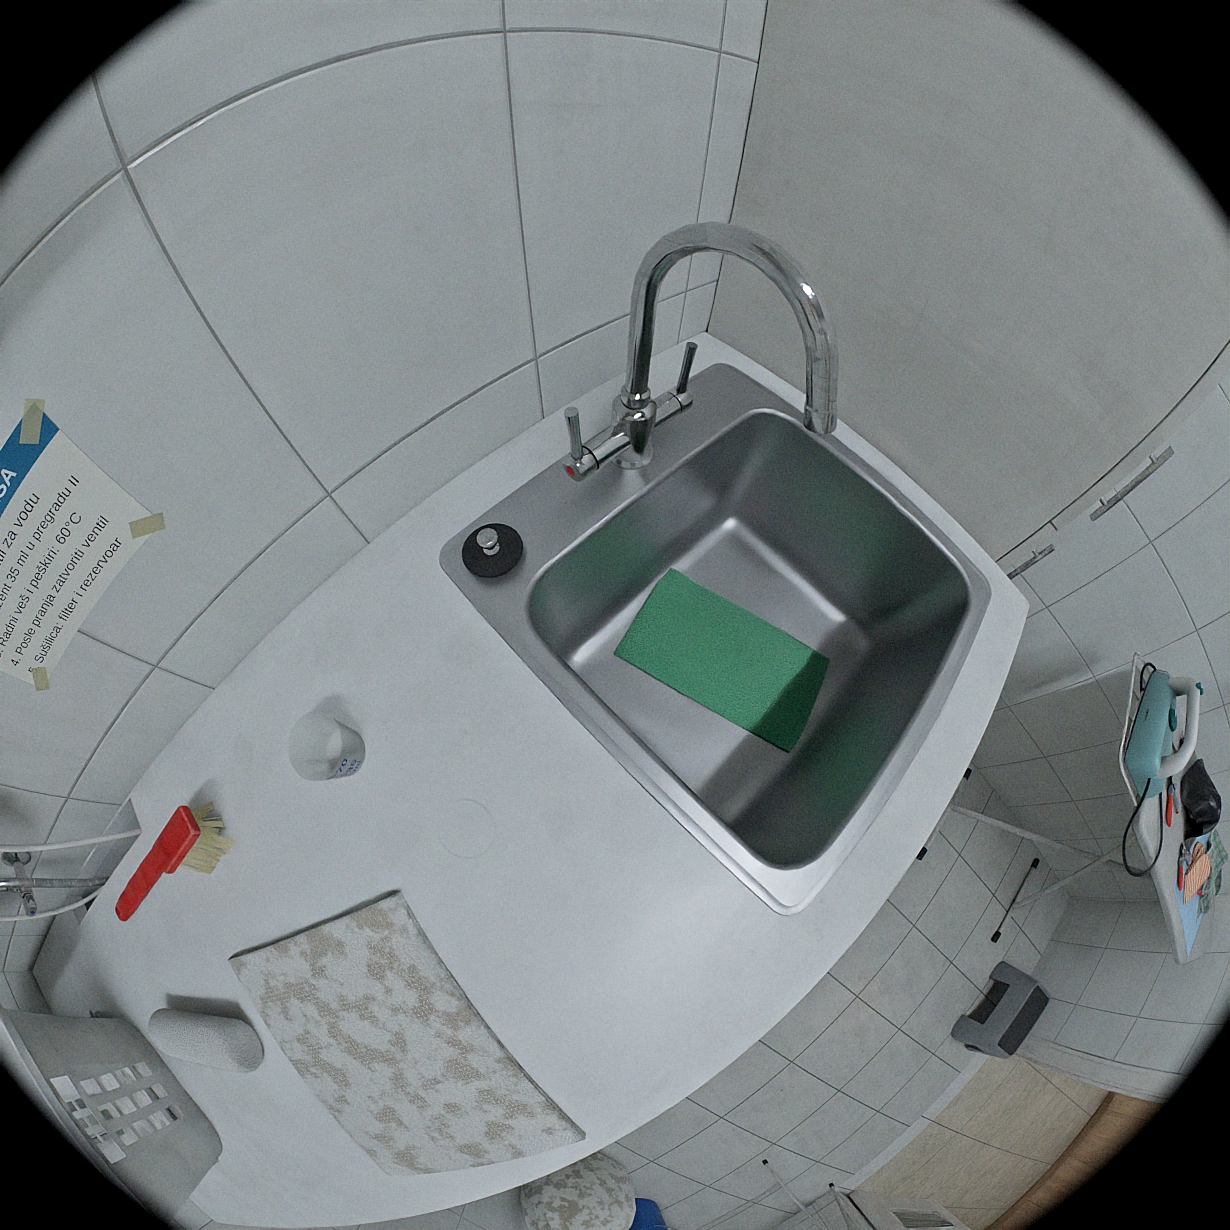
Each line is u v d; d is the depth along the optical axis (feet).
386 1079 0.726
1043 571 2.119
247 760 1.111
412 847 1.053
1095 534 1.602
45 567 0.458
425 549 1.390
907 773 1.125
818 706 1.975
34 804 0.555
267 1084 0.640
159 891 0.884
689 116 0.773
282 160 0.368
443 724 1.184
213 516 0.851
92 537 0.558
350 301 0.752
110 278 0.274
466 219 0.770
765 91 0.704
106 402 0.433
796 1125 2.301
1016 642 1.285
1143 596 1.395
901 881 3.421
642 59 0.523
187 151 0.205
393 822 1.076
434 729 1.178
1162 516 1.067
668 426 1.591
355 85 0.311
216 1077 0.585
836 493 1.713
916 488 1.539
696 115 0.777
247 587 1.091
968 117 0.346
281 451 0.906
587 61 0.488
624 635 2.089
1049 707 2.566
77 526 0.506
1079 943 2.248
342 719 1.178
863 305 1.210
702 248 0.699
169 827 0.827
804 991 0.890
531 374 1.386
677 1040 0.849
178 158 0.203
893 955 3.104
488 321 1.088
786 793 1.617
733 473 2.007
